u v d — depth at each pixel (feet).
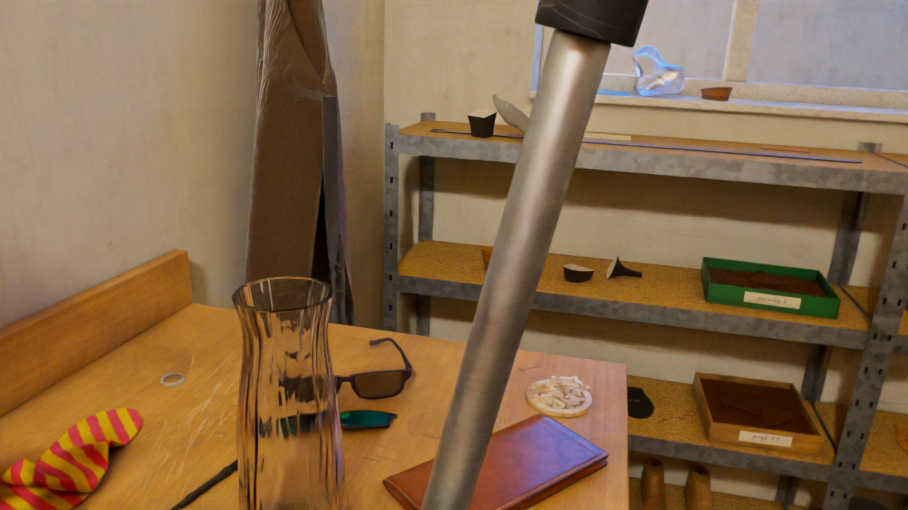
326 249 3.854
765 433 4.687
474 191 5.609
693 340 5.552
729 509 5.662
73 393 2.255
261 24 3.410
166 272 2.848
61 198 2.343
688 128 5.051
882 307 4.160
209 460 1.933
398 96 5.513
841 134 4.810
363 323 5.666
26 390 2.185
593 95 0.498
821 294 4.645
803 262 5.149
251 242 3.306
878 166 4.091
